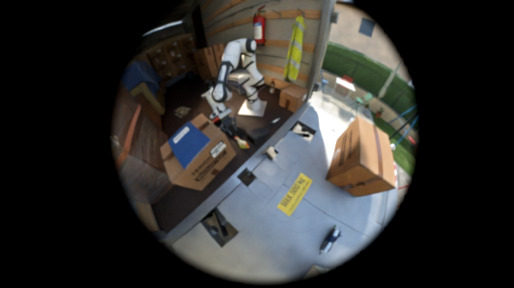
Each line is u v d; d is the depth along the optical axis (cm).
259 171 65.2
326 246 26.5
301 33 60.0
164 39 134.6
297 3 44.7
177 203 43.9
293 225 41.4
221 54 129.7
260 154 73.7
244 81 79.2
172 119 101.5
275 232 39.2
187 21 147.5
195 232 33.8
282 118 98.9
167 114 109.7
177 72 211.6
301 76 102.0
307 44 71.9
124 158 17.1
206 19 112.4
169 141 44.2
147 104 68.1
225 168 65.8
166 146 42.5
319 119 98.8
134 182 22.8
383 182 24.6
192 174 41.5
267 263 25.3
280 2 50.6
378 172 26.8
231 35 119.0
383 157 31.2
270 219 44.7
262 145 78.9
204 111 108.7
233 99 122.5
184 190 51.4
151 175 33.5
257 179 61.5
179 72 217.2
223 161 62.2
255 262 25.7
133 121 31.1
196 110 110.7
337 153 62.9
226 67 45.6
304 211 46.6
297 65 81.4
